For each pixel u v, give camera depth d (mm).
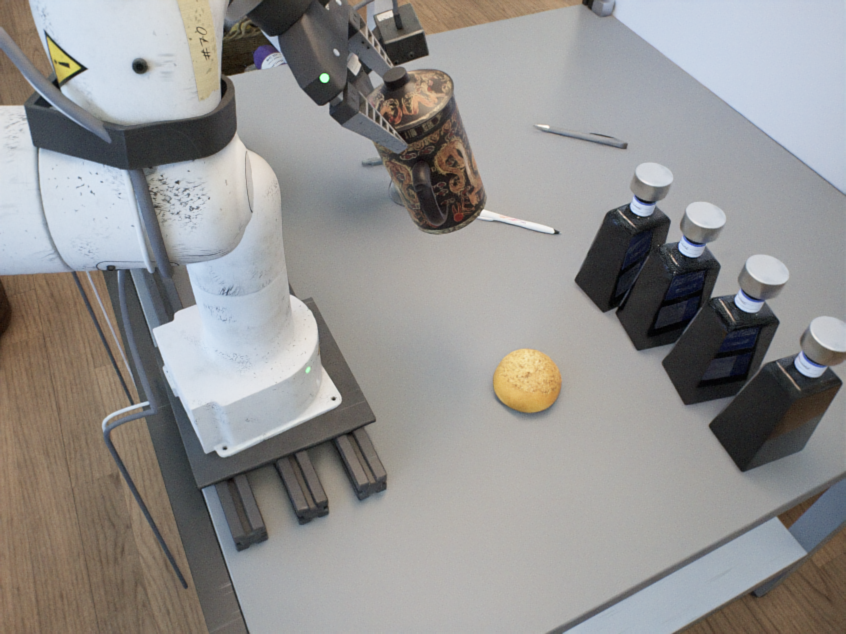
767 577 1229
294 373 657
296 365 662
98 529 1468
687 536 690
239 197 344
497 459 735
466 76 1204
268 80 1166
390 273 898
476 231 956
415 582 649
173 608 1374
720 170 1070
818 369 649
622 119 1144
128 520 1484
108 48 281
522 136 1101
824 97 1029
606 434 761
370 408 725
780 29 1059
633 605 1186
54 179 314
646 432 765
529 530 687
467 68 1220
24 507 1490
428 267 908
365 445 703
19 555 1425
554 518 696
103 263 343
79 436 1605
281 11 515
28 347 1756
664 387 805
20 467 1548
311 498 670
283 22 521
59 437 1600
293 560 657
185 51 292
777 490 727
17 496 1505
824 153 1057
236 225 348
